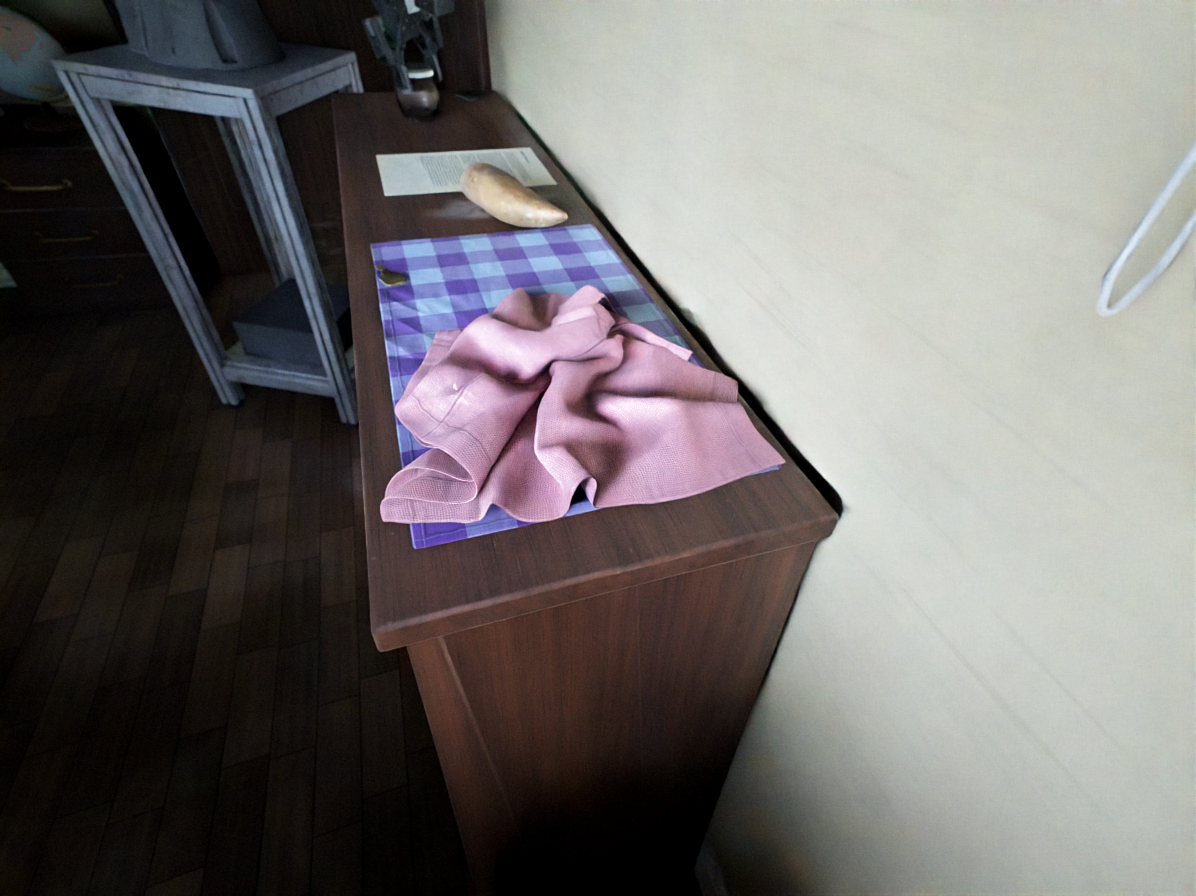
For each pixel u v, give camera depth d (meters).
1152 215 0.207
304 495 1.533
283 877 0.962
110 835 1.004
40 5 1.938
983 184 0.316
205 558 1.387
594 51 0.788
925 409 0.375
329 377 1.613
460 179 0.843
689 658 0.535
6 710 1.144
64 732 1.116
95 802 1.037
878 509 0.431
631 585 0.415
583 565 0.402
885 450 0.413
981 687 0.377
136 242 1.980
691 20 0.554
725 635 0.528
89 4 1.960
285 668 1.201
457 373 0.512
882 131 0.371
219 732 1.114
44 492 1.520
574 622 0.444
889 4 0.353
